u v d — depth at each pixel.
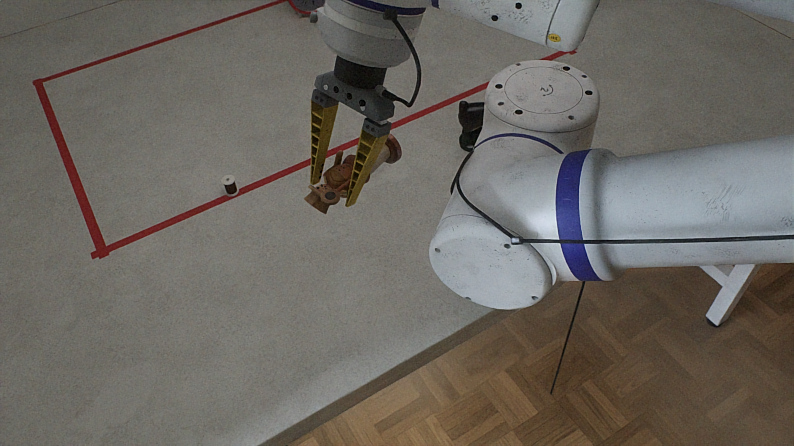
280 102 1.327
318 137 0.714
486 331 1.968
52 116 1.330
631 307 2.002
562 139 0.820
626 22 1.466
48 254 1.078
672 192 0.643
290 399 0.882
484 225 0.718
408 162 1.188
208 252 1.065
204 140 1.257
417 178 1.159
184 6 1.606
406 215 1.100
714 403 1.781
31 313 0.998
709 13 1.475
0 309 1.006
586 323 1.971
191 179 1.184
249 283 1.018
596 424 1.756
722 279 1.816
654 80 1.318
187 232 1.097
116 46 1.497
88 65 1.450
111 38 1.522
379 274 1.018
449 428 1.768
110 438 0.856
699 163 0.640
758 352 1.879
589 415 1.774
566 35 0.544
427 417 1.792
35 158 1.244
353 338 0.942
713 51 1.376
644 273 2.086
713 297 2.013
